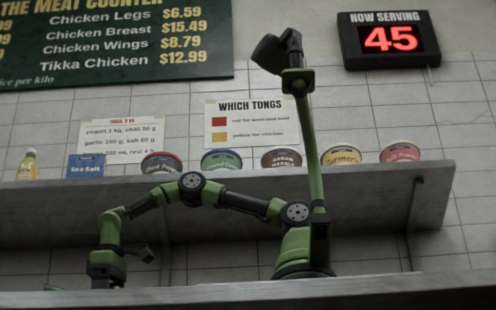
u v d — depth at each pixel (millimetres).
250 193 2185
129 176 2148
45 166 2549
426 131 2598
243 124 2637
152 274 2275
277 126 2627
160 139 2605
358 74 2779
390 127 2614
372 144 2568
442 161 2150
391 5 3027
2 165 2558
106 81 2775
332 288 1416
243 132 2614
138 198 2183
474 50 2853
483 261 2266
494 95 2698
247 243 2336
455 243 2311
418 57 2754
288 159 2261
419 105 2675
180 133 2623
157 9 3023
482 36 2903
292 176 2139
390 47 2780
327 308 1432
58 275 2279
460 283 1412
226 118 2657
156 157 2276
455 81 2746
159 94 2743
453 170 2147
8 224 2249
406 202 2242
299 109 1567
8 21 3019
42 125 2668
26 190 2140
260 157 2547
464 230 2339
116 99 2735
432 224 2325
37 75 2810
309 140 1624
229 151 2283
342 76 2774
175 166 2280
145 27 2956
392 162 2153
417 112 2654
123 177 2146
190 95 2735
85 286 2254
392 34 2825
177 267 2289
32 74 2814
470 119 2628
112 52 2873
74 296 1419
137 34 2932
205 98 2724
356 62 2762
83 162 2319
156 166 2256
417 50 2767
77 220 2246
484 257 2275
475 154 2529
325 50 2868
